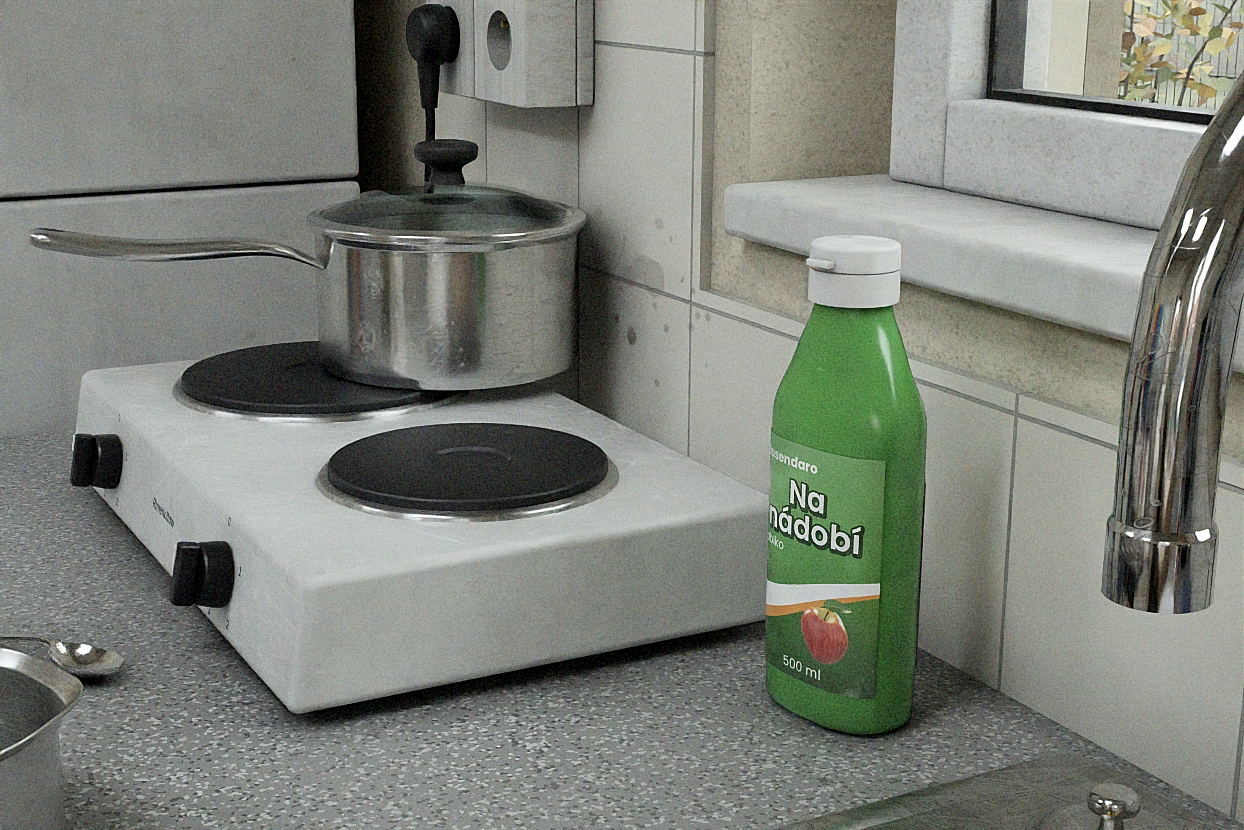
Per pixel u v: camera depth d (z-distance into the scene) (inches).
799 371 32.31
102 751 32.01
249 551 34.92
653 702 34.21
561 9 45.49
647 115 44.25
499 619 34.17
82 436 43.16
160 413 43.12
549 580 34.50
